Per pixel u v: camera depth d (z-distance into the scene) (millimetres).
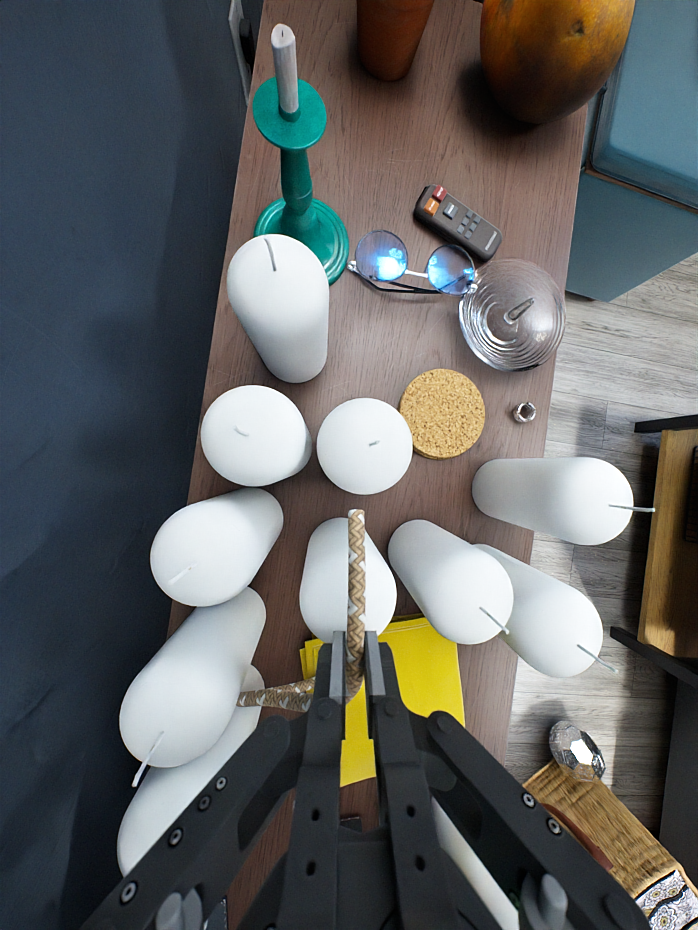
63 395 270
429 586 203
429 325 325
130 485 384
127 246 321
